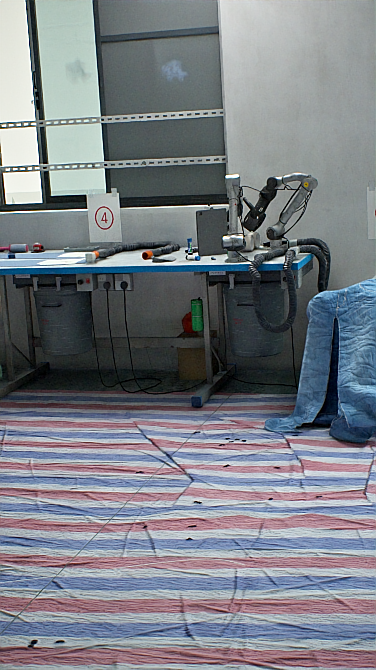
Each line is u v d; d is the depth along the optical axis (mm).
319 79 6167
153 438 5331
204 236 6085
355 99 6134
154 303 6733
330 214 6309
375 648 3157
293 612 3414
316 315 5408
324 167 6262
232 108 6343
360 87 6112
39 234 6857
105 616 3463
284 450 5040
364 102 6123
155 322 6758
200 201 6619
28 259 6430
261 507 4333
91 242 6767
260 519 4204
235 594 3556
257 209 6173
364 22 6034
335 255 6350
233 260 5755
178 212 6567
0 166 6881
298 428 5367
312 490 4491
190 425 5536
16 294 6990
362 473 4662
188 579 3702
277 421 5405
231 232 5781
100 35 6601
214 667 3102
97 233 6743
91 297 6359
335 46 6105
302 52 6163
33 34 6747
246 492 4512
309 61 6162
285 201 6368
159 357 6799
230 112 6351
